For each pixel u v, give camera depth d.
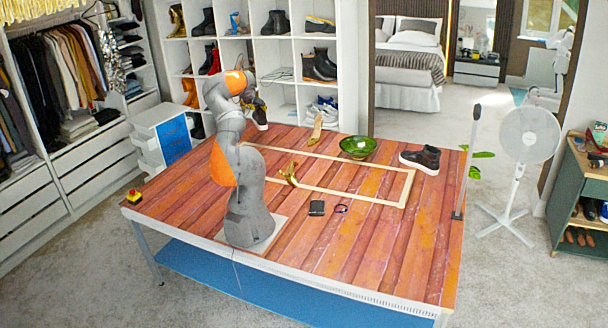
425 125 4.302
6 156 2.205
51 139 2.661
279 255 1.495
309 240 1.572
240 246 1.542
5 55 2.092
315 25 2.446
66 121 2.937
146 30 3.520
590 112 2.067
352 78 2.602
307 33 2.469
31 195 2.541
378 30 5.742
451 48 5.844
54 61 2.499
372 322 1.696
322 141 2.436
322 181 1.995
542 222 2.541
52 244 2.602
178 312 2.045
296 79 2.554
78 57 2.714
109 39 2.919
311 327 1.938
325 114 2.663
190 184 2.038
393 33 6.190
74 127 2.816
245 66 3.084
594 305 1.765
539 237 2.396
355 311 1.768
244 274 2.046
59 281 2.229
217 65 2.975
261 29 2.504
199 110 3.167
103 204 3.138
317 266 1.427
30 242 2.495
